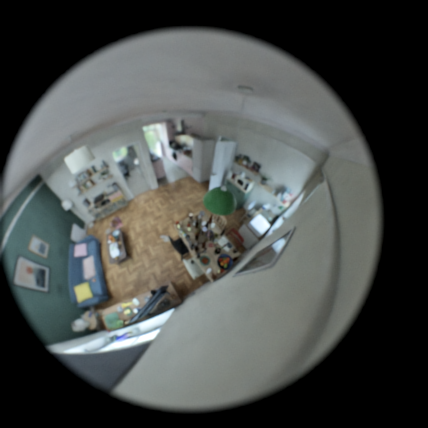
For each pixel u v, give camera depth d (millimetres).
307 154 1030
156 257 2497
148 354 216
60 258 1296
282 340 74
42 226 983
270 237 1316
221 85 286
